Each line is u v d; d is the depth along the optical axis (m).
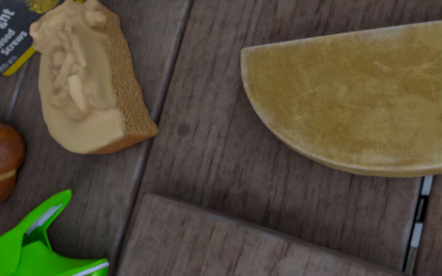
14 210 0.291
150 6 0.269
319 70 0.166
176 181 0.225
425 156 0.140
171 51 0.251
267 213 0.194
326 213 0.180
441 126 0.139
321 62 0.166
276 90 0.175
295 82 0.171
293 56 0.174
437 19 0.175
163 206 0.204
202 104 0.229
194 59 0.239
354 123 0.155
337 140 0.157
